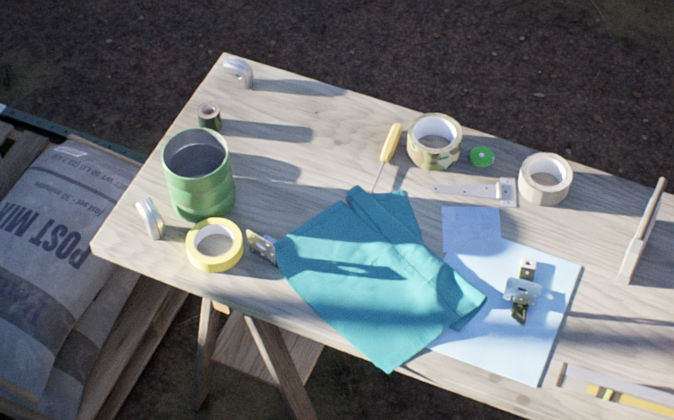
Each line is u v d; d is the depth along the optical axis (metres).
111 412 2.600
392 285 1.945
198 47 3.415
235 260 1.969
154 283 2.712
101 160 2.680
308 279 1.955
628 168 3.091
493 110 3.234
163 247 2.004
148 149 3.152
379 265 1.970
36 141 3.015
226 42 3.427
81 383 2.476
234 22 3.485
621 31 3.456
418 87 3.294
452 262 1.975
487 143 2.155
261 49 3.404
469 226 2.024
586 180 2.095
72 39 3.453
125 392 2.635
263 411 2.625
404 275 1.947
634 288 1.937
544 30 3.454
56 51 3.421
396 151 2.144
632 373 1.827
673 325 1.886
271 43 3.414
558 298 1.923
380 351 1.861
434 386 2.659
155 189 2.090
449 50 3.400
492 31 3.452
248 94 2.244
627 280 1.931
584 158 3.116
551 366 1.840
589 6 3.532
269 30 3.459
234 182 2.099
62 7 3.555
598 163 3.104
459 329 1.876
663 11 3.521
